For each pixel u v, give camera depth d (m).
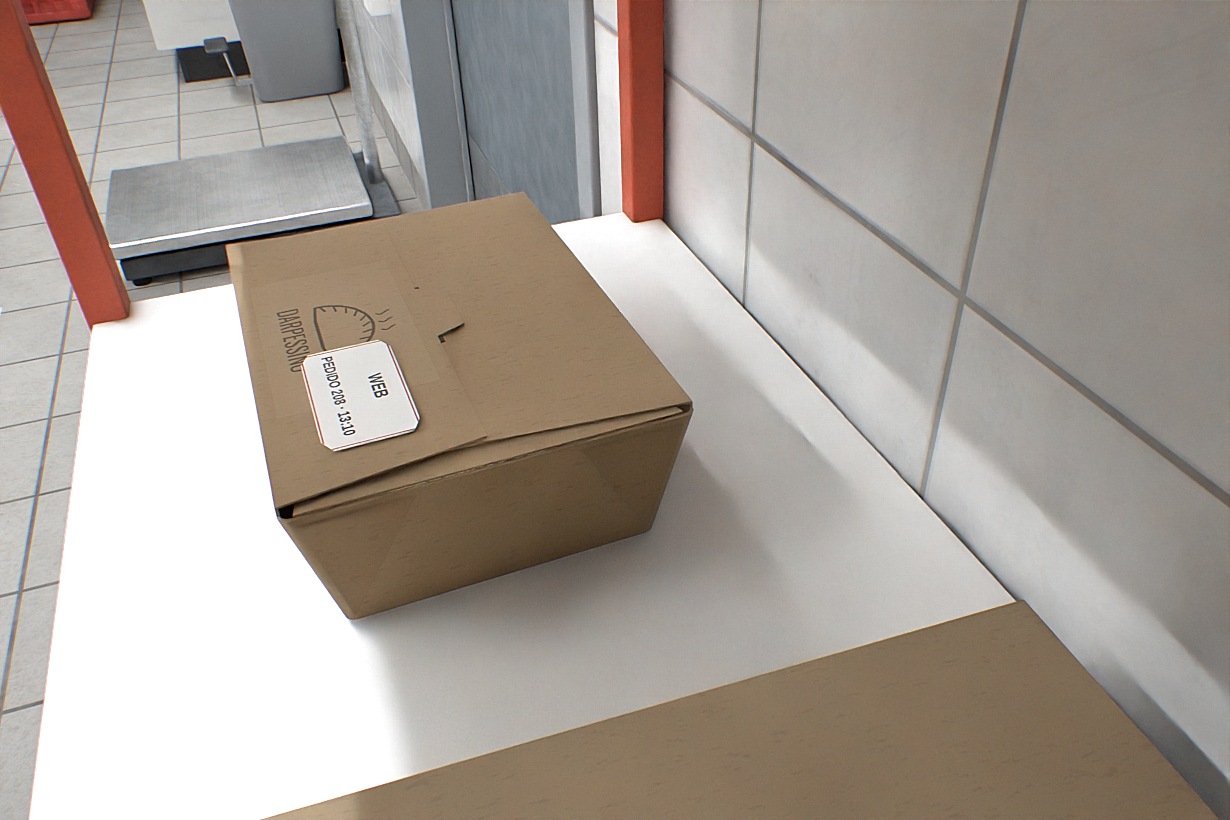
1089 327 0.356
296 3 2.626
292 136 2.542
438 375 0.431
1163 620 0.354
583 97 0.841
